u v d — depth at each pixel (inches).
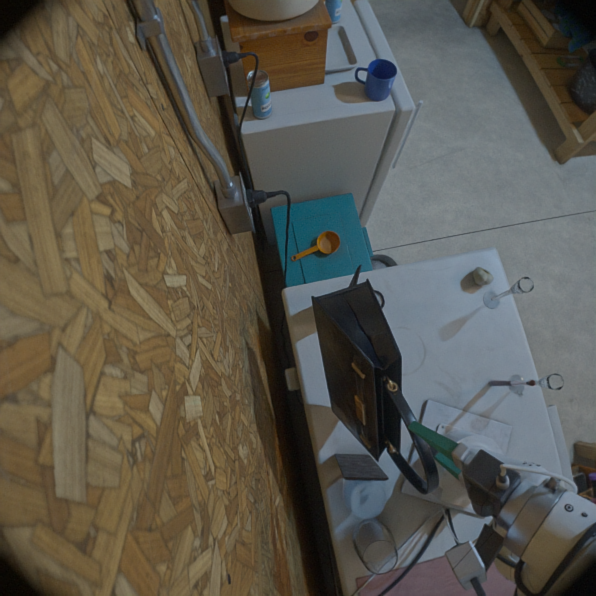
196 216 15.08
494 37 81.78
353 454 27.66
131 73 9.27
